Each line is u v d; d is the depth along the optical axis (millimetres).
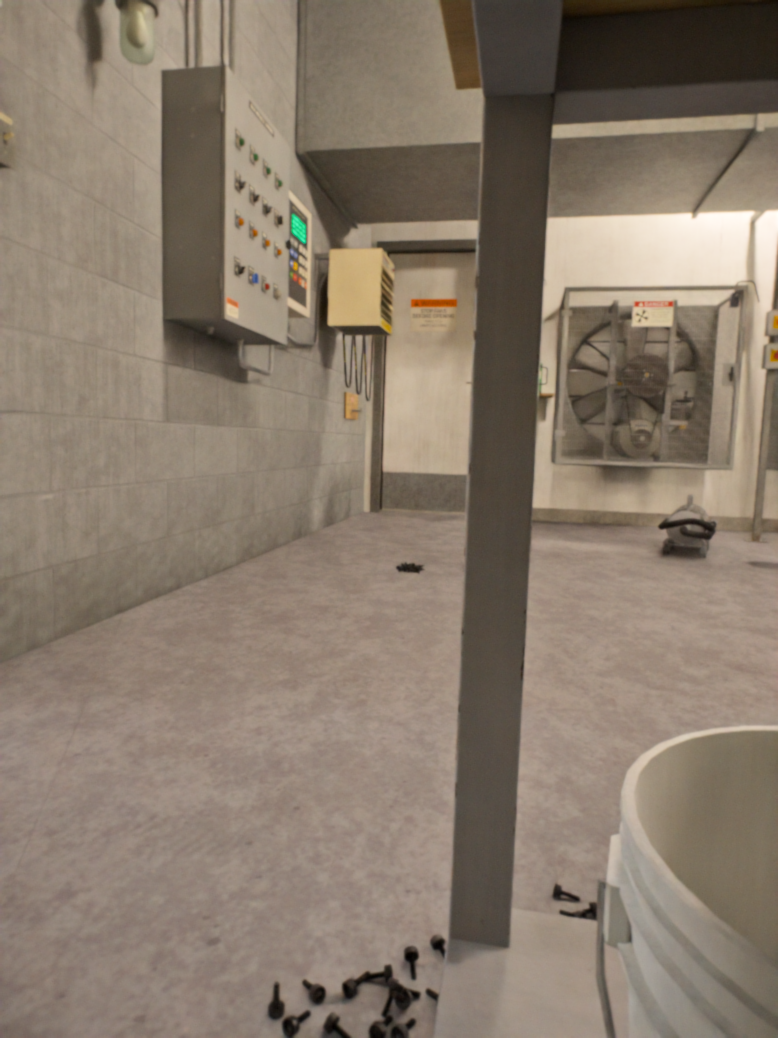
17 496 1702
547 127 481
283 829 1001
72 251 1861
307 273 3353
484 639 524
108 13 1964
